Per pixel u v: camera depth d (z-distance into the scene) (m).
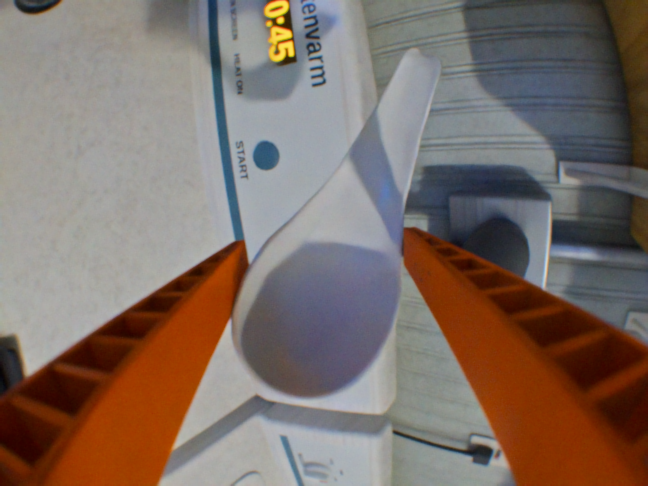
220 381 0.341
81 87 0.192
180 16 0.253
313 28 0.227
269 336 0.088
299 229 0.104
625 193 0.209
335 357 0.087
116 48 0.209
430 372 0.425
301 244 0.106
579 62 0.200
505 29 0.238
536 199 0.245
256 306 0.087
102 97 0.211
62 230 0.199
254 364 0.073
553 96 0.233
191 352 0.053
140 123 0.247
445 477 0.461
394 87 0.107
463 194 0.298
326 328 0.096
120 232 0.244
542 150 0.260
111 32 0.199
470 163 0.316
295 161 0.268
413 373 0.445
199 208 0.311
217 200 0.305
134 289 0.258
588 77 0.200
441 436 0.443
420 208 0.370
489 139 0.294
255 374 0.069
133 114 0.240
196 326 0.057
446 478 0.461
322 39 0.229
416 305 0.411
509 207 0.264
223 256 0.082
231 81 0.262
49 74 0.162
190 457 0.306
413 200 0.373
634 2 0.084
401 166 0.105
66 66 0.174
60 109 0.181
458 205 0.296
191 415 0.306
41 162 0.176
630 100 0.168
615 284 0.235
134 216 0.255
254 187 0.287
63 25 0.156
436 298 0.068
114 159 0.232
